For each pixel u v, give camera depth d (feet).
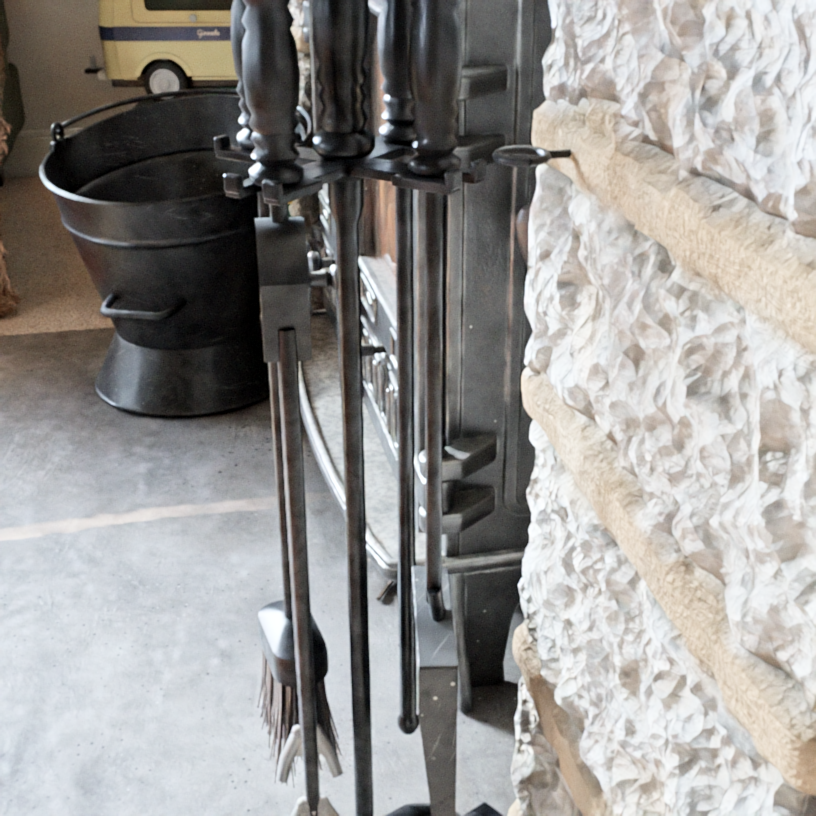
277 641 2.273
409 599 2.338
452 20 1.632
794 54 1.100
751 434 1.264
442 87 1.660
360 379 1.984
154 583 3.700
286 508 2.037
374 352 3.299
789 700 1.217
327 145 1.780
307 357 1.749
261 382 4.940
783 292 1.111
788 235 1.134
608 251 1.560
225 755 2.981
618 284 1.557
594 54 1.572
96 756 2.985
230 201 4.402
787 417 1.163
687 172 1.345
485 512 2.924
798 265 1.094
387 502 3.298
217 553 3.848
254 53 1.596
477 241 2.682
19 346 5.508
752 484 1.255
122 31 6.774
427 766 2.046
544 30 2.508
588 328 1.712
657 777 1.637
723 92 1.226
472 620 3.114
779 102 1.136
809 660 1.185
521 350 2.813
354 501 2.077
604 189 1.552
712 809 1.431
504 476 2.956
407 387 2.139
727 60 1.203
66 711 3.145
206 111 5.231
